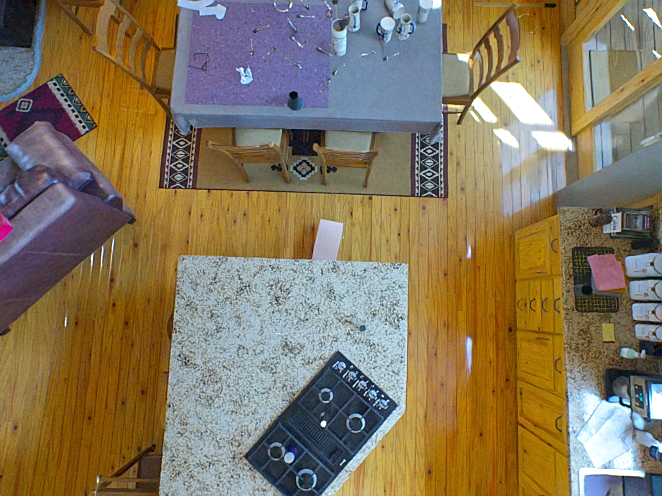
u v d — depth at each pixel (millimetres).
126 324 3406
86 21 3761
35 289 3145
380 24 2812
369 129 3009
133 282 3451
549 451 2696
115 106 3655
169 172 3568
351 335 2497
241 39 2912
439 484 3245
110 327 3403
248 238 3500
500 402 3326
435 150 3594
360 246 3492
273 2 2953
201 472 2395
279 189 3547
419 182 3556
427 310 3422
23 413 3315
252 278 2541
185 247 3490
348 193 3543
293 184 3553
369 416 2428
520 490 3091
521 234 3245
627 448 2409
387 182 3556
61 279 3359
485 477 3252
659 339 2336
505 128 3629
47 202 2522
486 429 3299
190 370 2470
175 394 2452
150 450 3170
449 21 3764
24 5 3582
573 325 2505
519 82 3687
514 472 3257
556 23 3763
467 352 3378
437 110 2840
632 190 2610
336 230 3286
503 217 3525
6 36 3510
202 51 2900
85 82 3684
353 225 3515
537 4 3765
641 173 2526
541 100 3665
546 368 2781
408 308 3426
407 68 2887
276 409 2441
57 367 3361
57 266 3110
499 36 2816
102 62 3709
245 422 2431
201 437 2420
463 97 3160
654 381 2108
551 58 3718
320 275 2544
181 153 3590
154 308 3423
